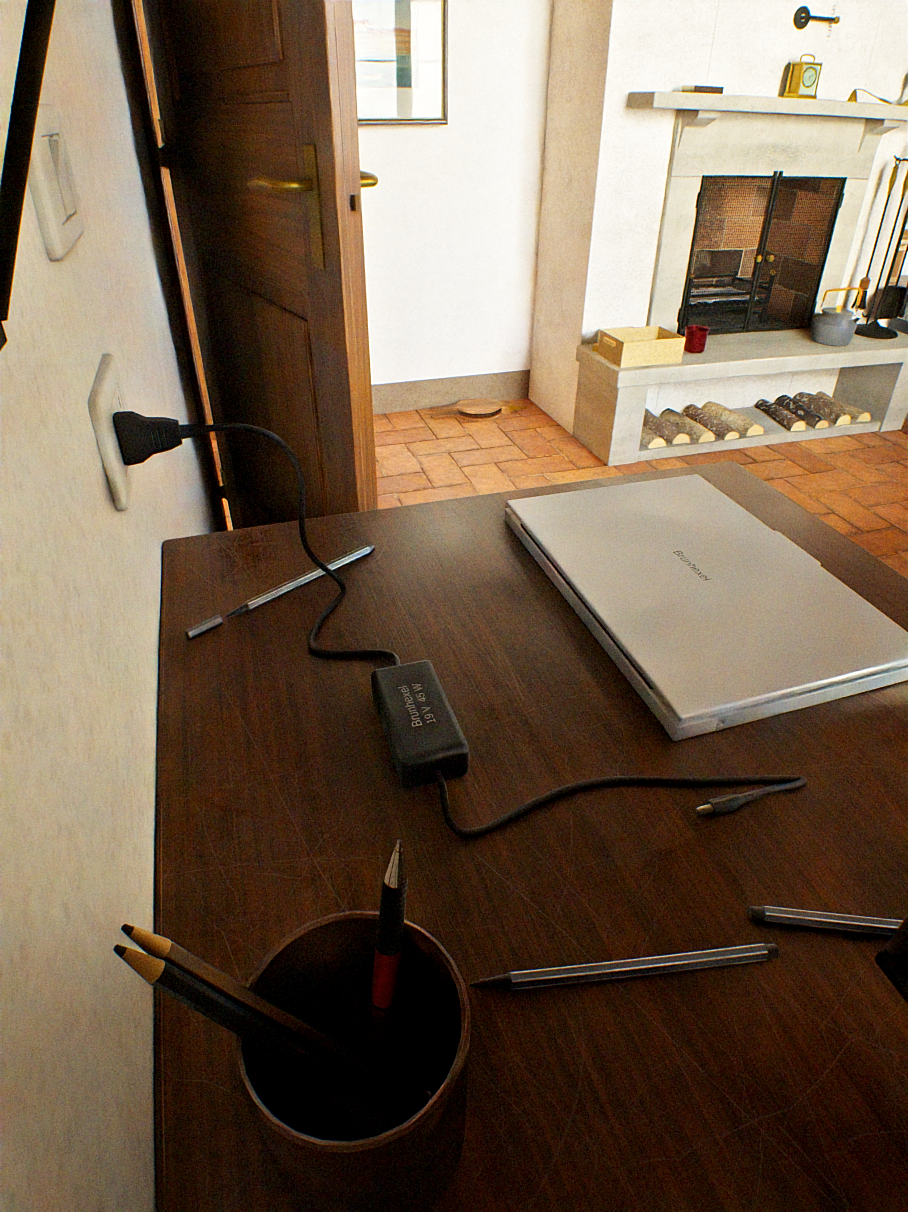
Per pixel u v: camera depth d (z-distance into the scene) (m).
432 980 0.273
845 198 2.604
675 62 2.205
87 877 0.277
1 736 0.218
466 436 2.851
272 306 1.285
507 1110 0.299
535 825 0.422
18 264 0.326
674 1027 0.327
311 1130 0.288
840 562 0.662
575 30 2.289
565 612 0.597
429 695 0.473
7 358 0.288
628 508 0.696
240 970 0.350
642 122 2.281
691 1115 0.297
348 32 0.855
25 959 0.203
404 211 2.637
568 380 2.809
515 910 0.377
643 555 0.625
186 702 0.507
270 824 0.422
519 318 2.999
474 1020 0.331
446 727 0.449
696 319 2.865
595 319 2.621
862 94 2.430
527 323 3.022
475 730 0.486
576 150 2.432
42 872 0.231
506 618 0.590
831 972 0.347
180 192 1.530
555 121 2.532
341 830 0.419
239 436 1.743
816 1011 0.332
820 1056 0.315
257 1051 0.254
